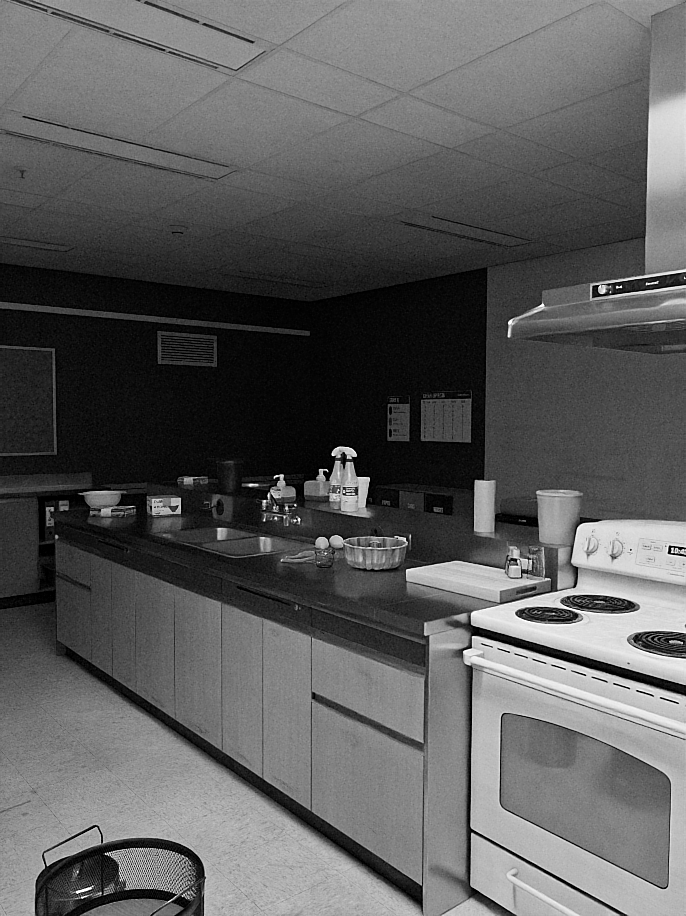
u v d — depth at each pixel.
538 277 5.852
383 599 2.466
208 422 7.419
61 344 6.489
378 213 4.615
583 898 2.042
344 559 3.160
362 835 2.480
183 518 4.418
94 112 3.104
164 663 3.581
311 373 8.147
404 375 7.037
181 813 2.884
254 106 3.037
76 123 3.221
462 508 6.142
